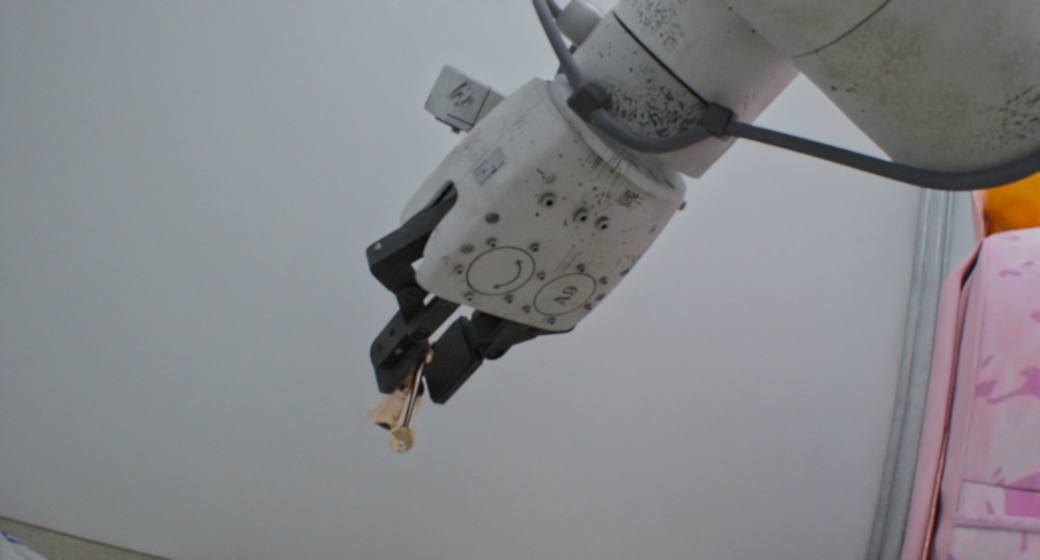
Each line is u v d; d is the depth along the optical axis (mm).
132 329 371
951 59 176
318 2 440
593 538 513
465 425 469
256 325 407
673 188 300
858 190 711
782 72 264
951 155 196
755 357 612
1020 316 350
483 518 470
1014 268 370
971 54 174
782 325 633
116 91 375
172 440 377
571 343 517
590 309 352
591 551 511
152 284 379
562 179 286
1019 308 353
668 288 567
